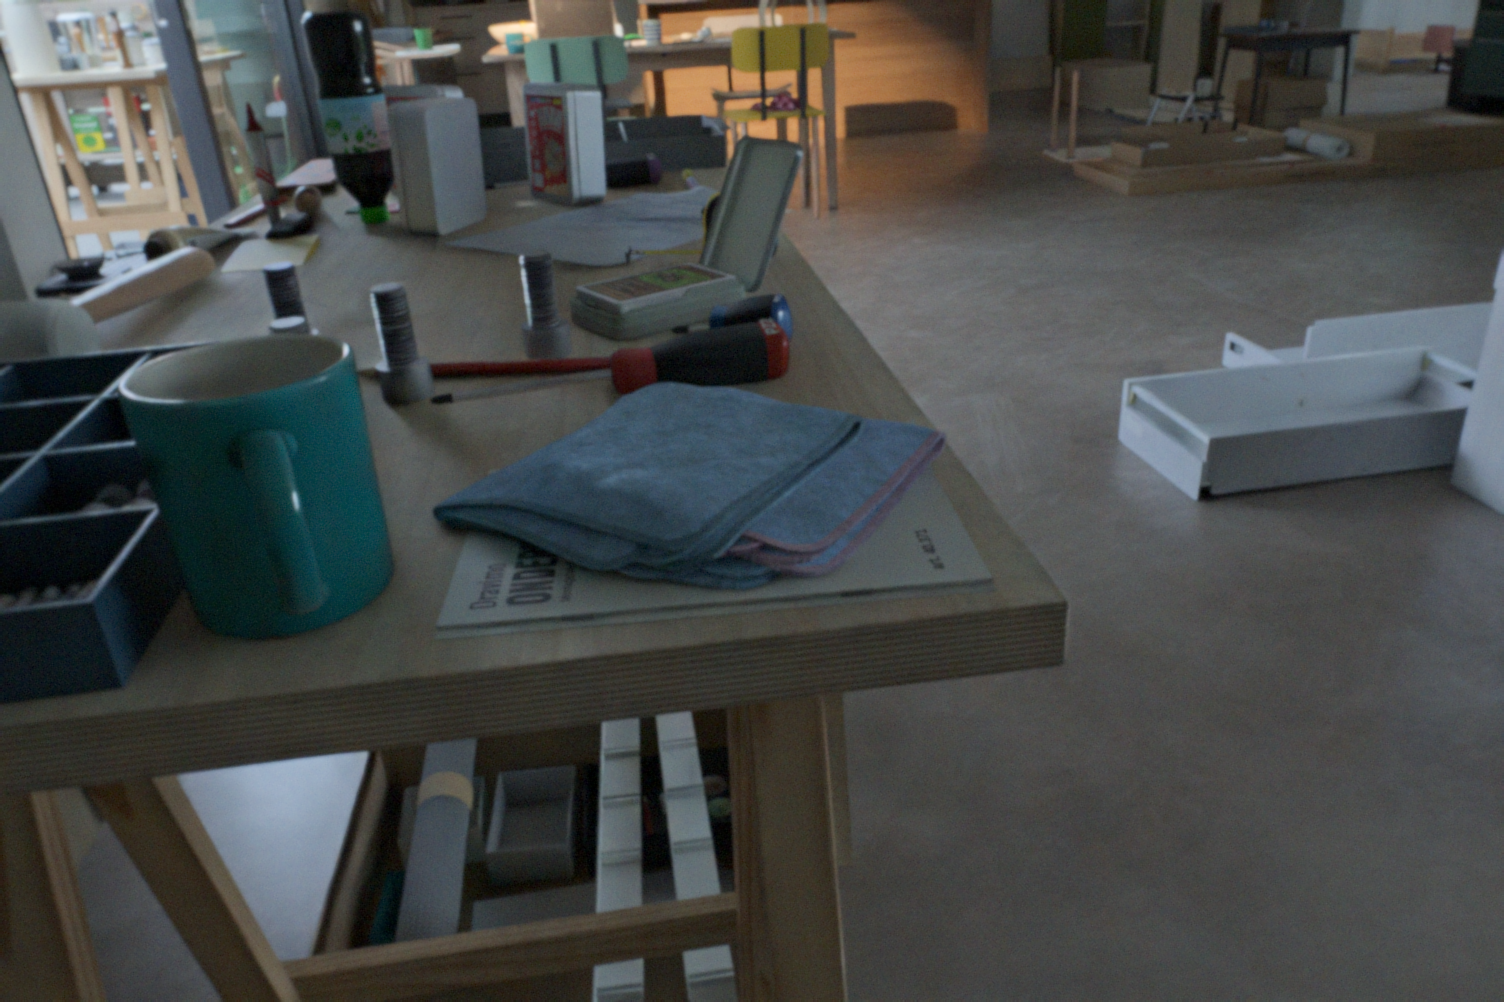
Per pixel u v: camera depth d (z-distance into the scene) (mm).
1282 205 4677
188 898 792
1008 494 2275
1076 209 4821
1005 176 5654
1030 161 6037
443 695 386
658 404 536
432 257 991
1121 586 1920
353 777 1556
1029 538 2097
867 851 1374
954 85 7270
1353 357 2502
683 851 1201
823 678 405
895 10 7025
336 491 399
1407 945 1204
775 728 621
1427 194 4728
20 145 2625
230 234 1086
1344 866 1311
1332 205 4626
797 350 692
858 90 7201
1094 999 1162
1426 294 3401
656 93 7041
